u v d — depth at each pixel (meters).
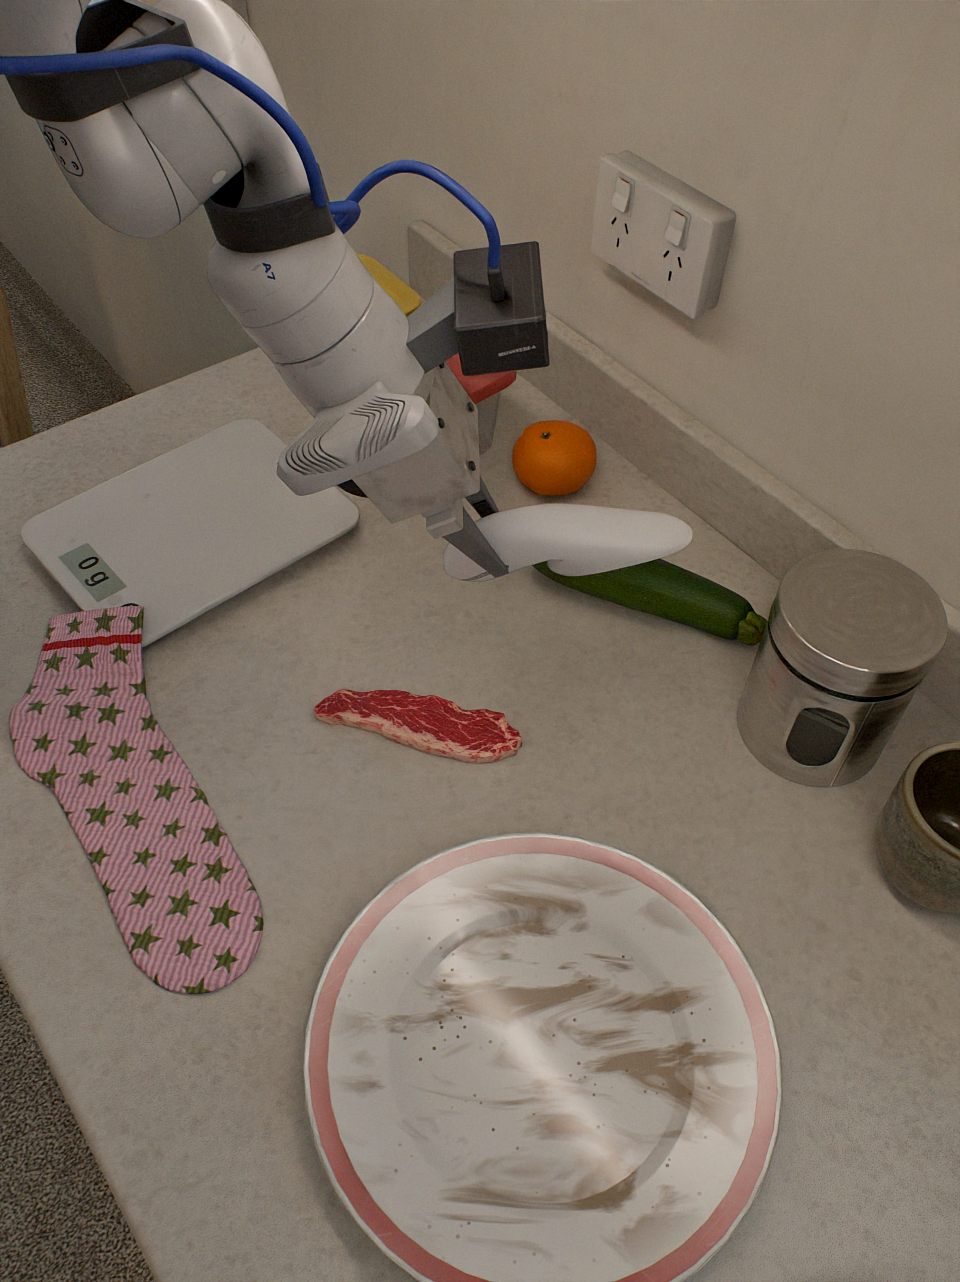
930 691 0.751
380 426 0.535
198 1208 0.538
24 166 2.110
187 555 0.805
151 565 0.798
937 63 0.564
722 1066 0.578
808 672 0.633
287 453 0.561
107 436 0.919
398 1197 0.531
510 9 0.803
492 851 0.652
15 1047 1.468
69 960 0.620
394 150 1.020
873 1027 0.606
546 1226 0.529
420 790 0.699
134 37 0.442
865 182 0.631
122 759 0.704
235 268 0.506
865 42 0.590
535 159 0.860
